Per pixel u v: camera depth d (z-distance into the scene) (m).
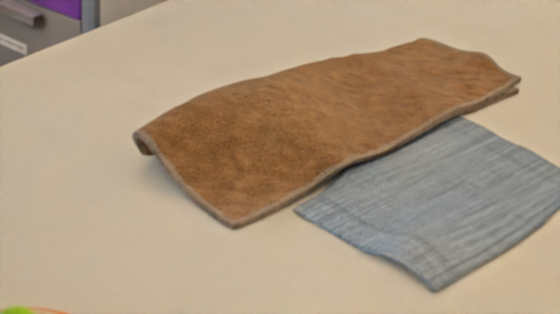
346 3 0.817
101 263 0.453
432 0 0.840
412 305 0.437
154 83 0.645
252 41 0.725
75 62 0.668
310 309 0.431
